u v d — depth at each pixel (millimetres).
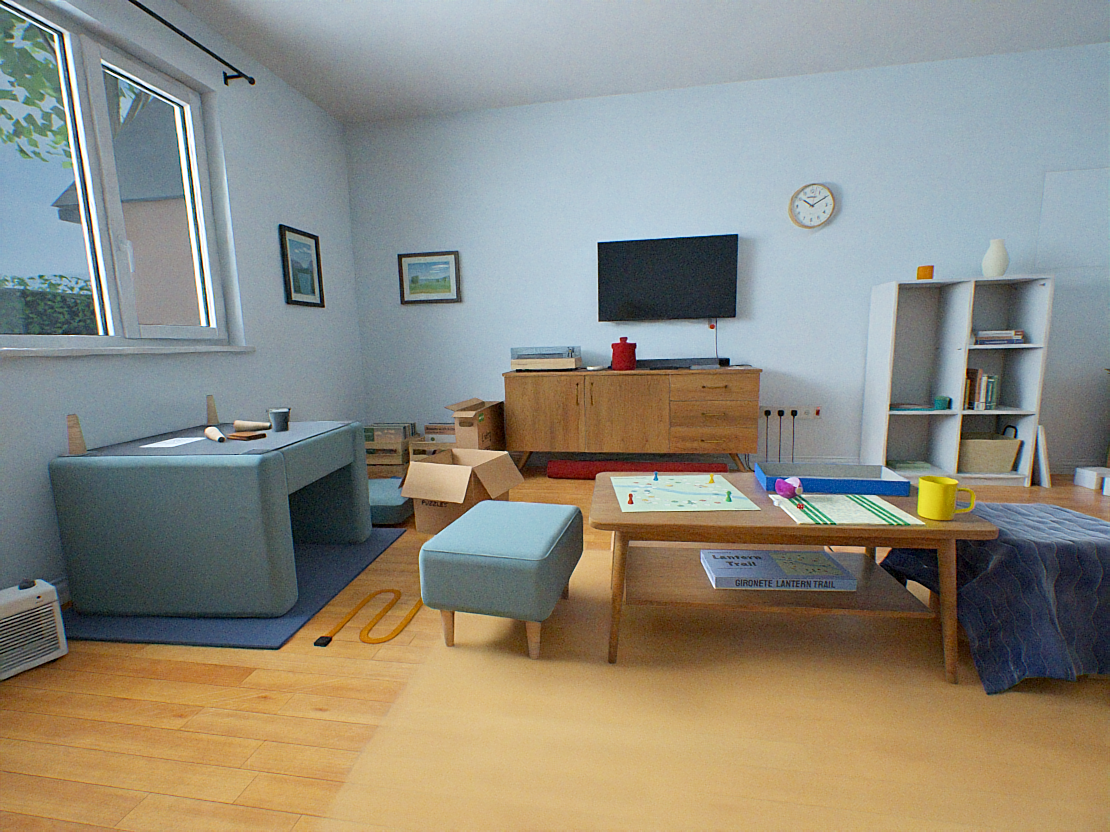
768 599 1454
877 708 1267
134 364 2197
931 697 1302
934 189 3186
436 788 1071
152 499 1690
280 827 993
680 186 3428
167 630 1687
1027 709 1252
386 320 3919
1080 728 1188
